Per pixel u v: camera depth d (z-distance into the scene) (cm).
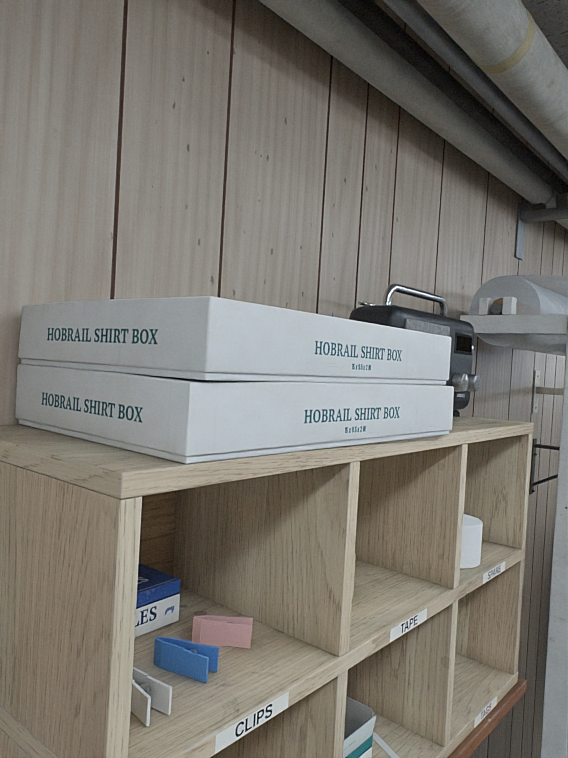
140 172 64.1
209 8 70.2
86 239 59.7
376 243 101.0
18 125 54.0
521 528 90.5
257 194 78.1
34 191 55.4
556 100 92.9
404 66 90.2
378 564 78.7
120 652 35.4
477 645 94.5
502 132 111.4
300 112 83.8
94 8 59.0
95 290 60.8
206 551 65.1
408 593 69.9
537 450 173.8
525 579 172.0
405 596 68.9
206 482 39.7
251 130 76.6
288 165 82.5
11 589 43.0
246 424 42.0
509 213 146.3
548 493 184.5
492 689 86.4
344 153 92.4
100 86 60.0
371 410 53.9
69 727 37.7
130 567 35.6
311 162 86.3
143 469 36.0
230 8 72.7
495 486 93.1
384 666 77.9
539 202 147.2
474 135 111.5
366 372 53.5
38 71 55.1
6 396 54.5
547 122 98.2
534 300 134.7
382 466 78.6
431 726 73.5
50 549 39.7
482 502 94.4
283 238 82.6
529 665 179.3
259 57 77.0
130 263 63.8
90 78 59.1
